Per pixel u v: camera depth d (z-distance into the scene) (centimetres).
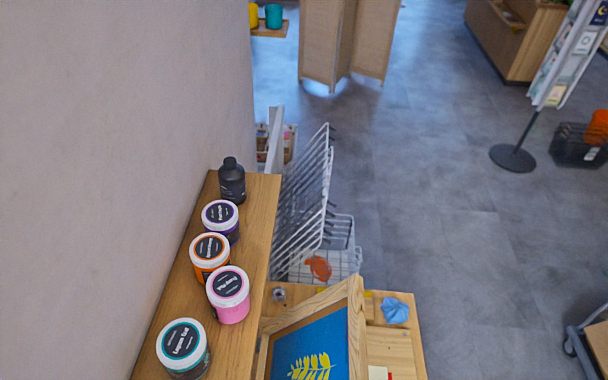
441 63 472.6
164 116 68.0
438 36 536.1
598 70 474.2
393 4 366.0
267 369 109.9
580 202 298.5
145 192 62.5
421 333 215.2
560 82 278.1
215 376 62.4
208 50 91.8
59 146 40.3
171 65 69.4
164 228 72.0
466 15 557.4
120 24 50.7
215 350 65.5
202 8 84.8
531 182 313.9
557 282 243.5
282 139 167.4
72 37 41.1
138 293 62.7
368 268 246.1
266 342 116.1
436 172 318.9
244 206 90.6
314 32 377.5
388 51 395.3
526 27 391.7
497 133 364.5
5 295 34.5
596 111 350.7
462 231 272.1
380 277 241.4
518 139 358.4
